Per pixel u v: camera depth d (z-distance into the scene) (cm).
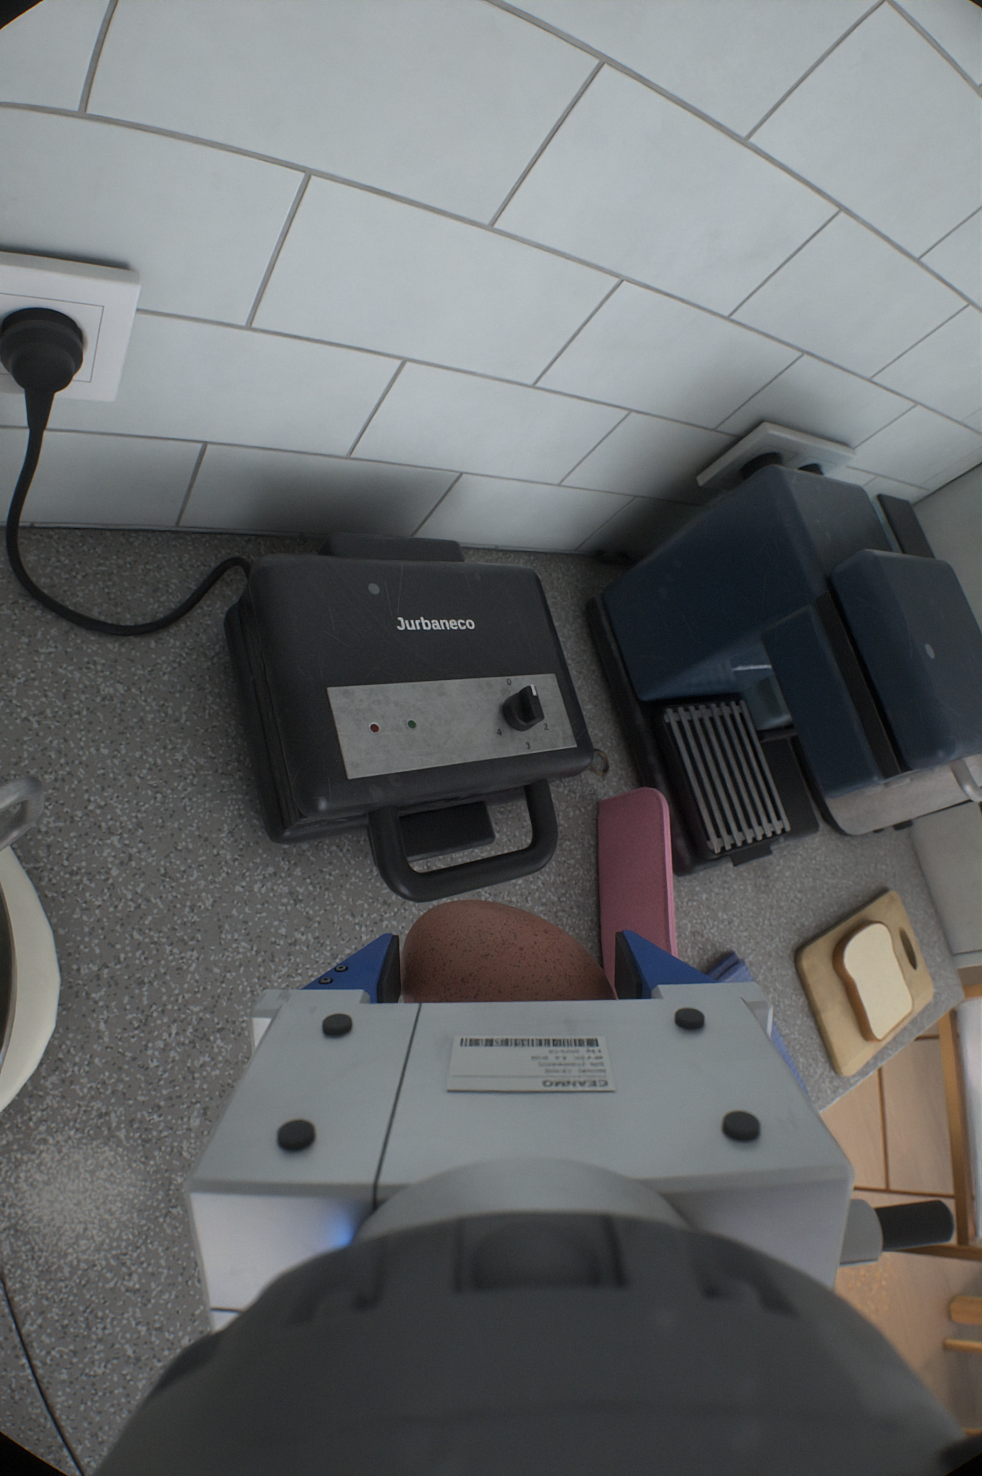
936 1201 12.1
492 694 50.8
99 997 41.7
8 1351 32.4
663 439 61.7
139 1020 42.4
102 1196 38.1
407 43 26.6
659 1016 15.1
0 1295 33.5
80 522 50.2
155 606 51.7
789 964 74.4
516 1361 5.0
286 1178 10.5
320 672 44.3
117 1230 37.8
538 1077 13.1
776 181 38.1
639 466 64.9
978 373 63.4
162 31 23.1
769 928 74.5
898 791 77.8
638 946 21.0
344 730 43.7
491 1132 11.7
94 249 31.3
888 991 78.2
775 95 32.6
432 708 47.7
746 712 75.8
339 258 36.3
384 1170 10.8
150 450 45.7
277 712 43.9
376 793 43.9
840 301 49.6
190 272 34.3
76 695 46.8
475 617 52.5
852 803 82.1
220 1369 5.7
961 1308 193.7
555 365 49.1
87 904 43.1
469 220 36.3
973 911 89.7
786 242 42.9
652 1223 7.0
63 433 41.8
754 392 58.3
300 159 30.4
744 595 59.1
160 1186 39.8
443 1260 6.3
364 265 37.2
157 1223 39.0
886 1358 6.0
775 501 56.1
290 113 28.2
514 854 50.2
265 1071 13.2
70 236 30.3
